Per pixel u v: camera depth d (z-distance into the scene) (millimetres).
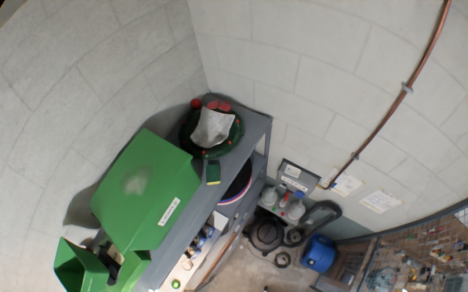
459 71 176
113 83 494
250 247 2243
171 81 748
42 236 343
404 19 224
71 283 288
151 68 613
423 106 364
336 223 1599
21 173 244
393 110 446
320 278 1933
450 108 276
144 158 574
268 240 1762
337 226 1649
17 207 228
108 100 509
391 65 362
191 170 620
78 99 393
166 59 653
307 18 416
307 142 928
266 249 1828
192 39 709
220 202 1100
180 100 867
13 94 153
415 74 303
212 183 744
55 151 370
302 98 712
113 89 507
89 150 512
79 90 382
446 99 273
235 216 1495
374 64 402
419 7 160
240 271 2090
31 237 285
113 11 330
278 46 566
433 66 249
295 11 415
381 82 430
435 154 427
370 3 259
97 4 264
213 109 892
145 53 547
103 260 480
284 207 1776
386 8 238
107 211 484
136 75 567
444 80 243
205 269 1302
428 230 661
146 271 575
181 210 683
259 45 605
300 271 2020
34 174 300
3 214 157
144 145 602
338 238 1961
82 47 315
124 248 425
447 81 235
